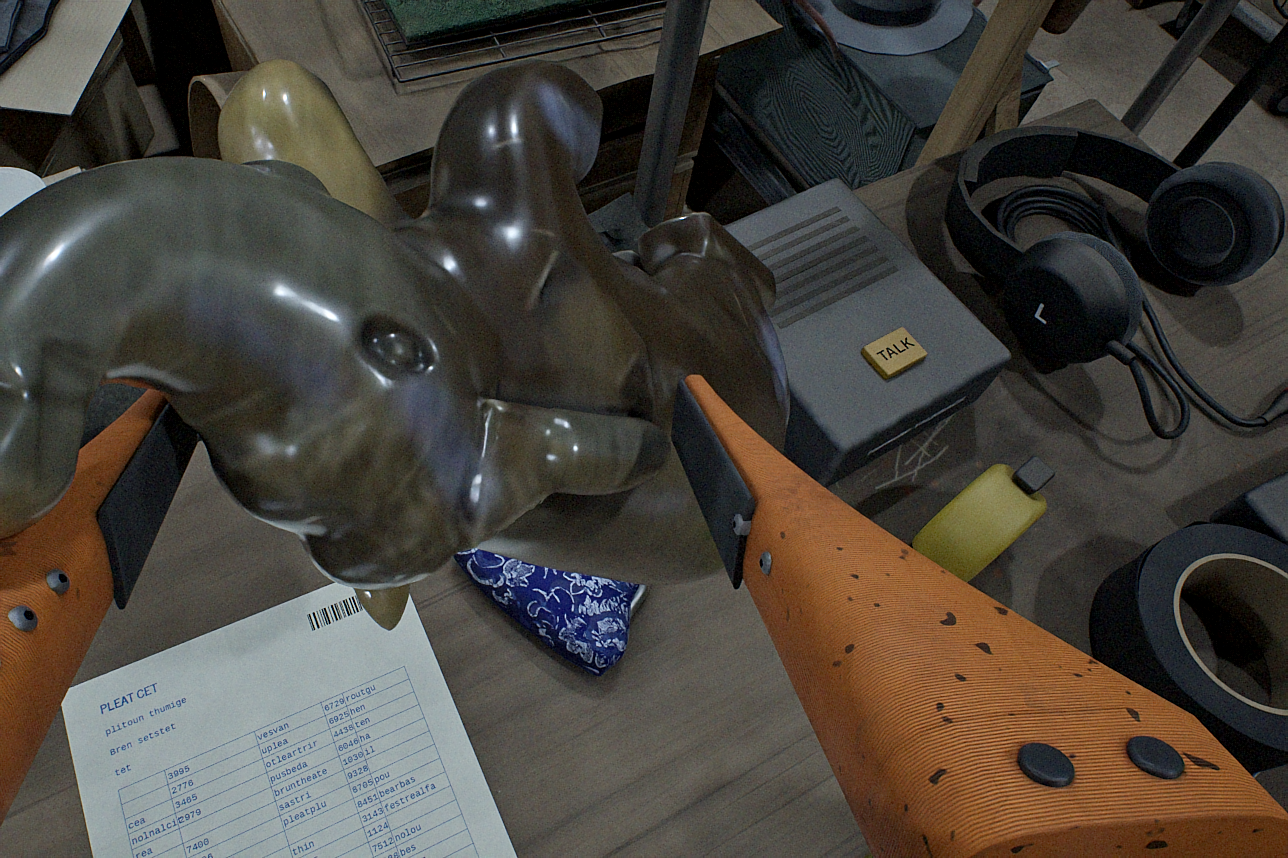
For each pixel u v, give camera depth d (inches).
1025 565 20.47
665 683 18.52
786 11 60.82
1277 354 24.17
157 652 18.09
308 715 17.67
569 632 17.96
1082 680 3.51
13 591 3.67
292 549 19.39
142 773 16.92
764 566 4.49
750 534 4.77
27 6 52.42
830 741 3.78
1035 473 18.39
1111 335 21.37
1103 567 20.58
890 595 3.95
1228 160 78.68
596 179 59.45
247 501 4.94
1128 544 20.93
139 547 4.70
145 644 18.15
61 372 3.78
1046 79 57.45
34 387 3.63
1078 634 19.73
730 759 17.86
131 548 4.57
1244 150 79.51
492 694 18.16
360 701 17.87
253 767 17.12
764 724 18.25
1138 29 87.34
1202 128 47.51
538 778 17.42
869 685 3.56
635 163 60.08
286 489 4.80
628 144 58.23
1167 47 86.23
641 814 17.23
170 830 16.48
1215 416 22.98
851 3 57.72
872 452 20.47
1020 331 23.04
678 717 18.20
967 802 3.02
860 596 3.95
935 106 55.34
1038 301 22.18
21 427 3.57
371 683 18.07
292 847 16.48
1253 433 22.79
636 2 50.69
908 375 20.24
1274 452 22.54
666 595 19.49
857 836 17.31
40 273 3.77
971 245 24.10
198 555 19.16
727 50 49.70
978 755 3.16
